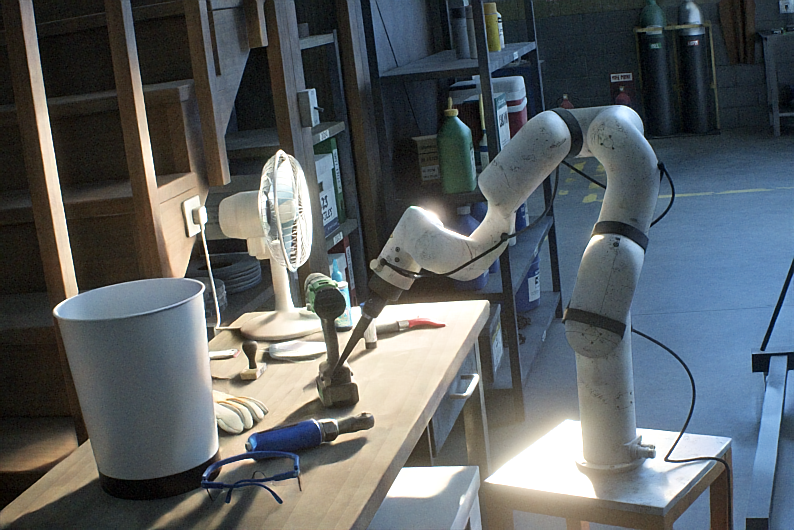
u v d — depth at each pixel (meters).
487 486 2.038
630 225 1.881
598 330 1.882
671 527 1.870
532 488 1.983
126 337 1.729
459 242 2.028
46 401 2.414
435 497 2.611
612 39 11.122
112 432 1.778
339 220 4.200
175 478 1.803
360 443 1.946
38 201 2.065
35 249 2.637
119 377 1.745
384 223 4.451
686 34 10.674
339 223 4.202
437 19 5.466
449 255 2.006
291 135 3.497
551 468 2.054
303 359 2.448
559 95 11.372
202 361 1.824
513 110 5.042
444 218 5.454
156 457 1.786
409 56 4.997
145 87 2.902
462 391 2.535
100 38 3.049
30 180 2.059
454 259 2.017
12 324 2.378
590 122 1.995
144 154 2.435
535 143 1.916
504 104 4.947
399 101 4.784
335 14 4.268
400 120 4.780
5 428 2.367
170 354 1.763
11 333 2.356
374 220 4.302
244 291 3.372
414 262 2.080
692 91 10.786
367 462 1.861
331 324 2.115
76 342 1.753
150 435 1.775
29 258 2.646
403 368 2.310
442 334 2.505
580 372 2.001
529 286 5.281
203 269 3.544
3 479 2.127
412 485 2.692
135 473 1.791
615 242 1.856
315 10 4.282
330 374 2.117
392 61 4.715
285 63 3.471
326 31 4.126
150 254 2.480
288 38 3.505
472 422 2.750
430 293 4.357
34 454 2.197
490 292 4.267
